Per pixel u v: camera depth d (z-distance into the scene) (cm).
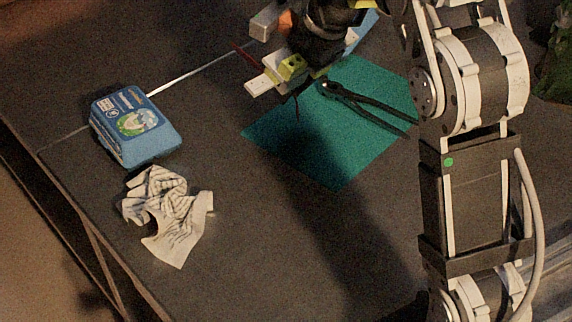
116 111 103.0
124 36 130.3
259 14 80.9
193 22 132.9
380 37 126.2
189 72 120.9
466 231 58.2
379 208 95.4
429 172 56.5
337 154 103.8
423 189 58.5
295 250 90.7
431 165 56.2
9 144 192.4
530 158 101.3
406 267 87.8
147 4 138.6
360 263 88.6
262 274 88.1
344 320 82.5
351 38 87.2
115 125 100.6
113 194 99.8
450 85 49.3
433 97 50.6
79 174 103.2
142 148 99.2
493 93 49.5
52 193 177.5
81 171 103.6
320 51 79.9
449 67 48.7
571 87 212.6
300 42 78.8
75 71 122.7
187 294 86.3
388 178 99.6
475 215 57.8
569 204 94.4
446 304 60.3
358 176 100.2
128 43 128.5
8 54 127.7
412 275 86.9
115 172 103.1
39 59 126.0
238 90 116.5
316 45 79.1
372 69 119.0
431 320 65.3
